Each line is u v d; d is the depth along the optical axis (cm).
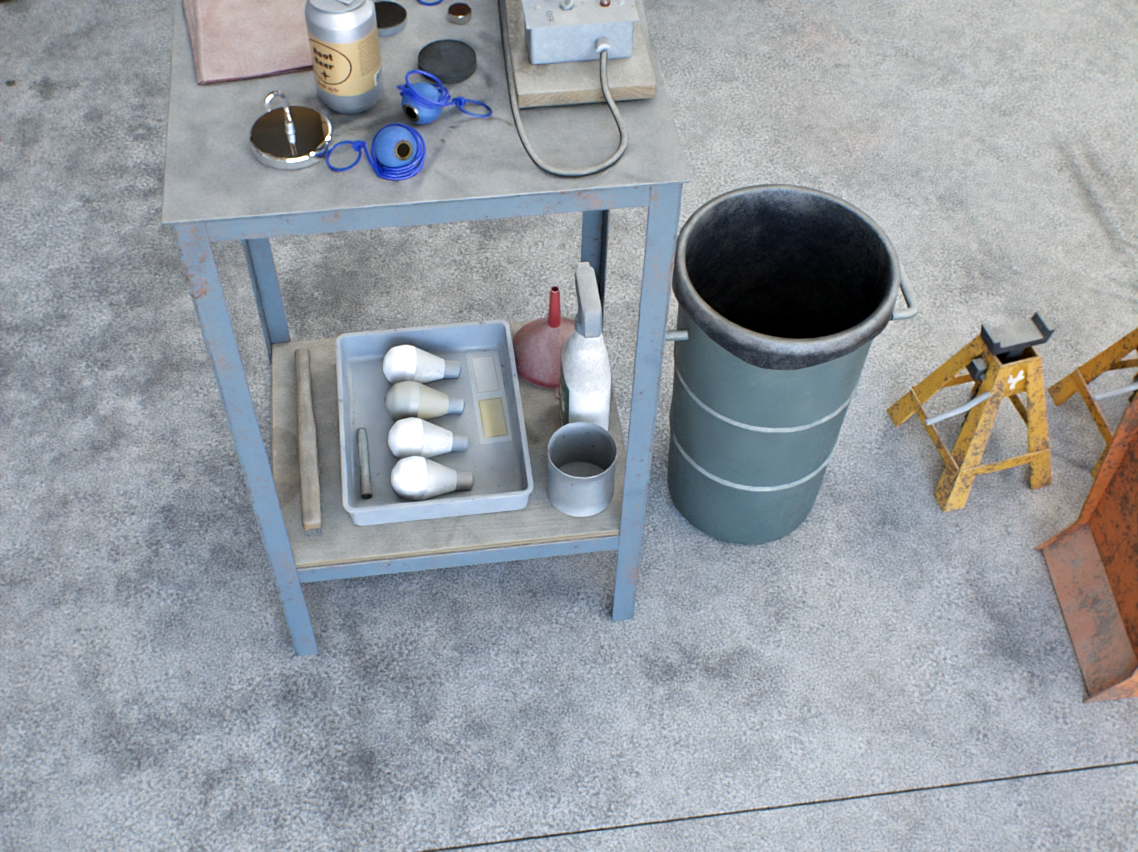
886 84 275.4
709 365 177.7
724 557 207.0
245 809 181.9
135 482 213.4
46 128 263.0
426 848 179.1
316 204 128.6
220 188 129.7
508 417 191.6
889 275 174.4
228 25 143.7
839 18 288.2
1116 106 272.4
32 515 209.4
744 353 169.5
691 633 199.0
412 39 143.9
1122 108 272.1
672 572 205.2
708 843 180.2
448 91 134.9
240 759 186.1
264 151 130.9
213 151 132.8
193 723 189.2
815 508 212.7
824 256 188.8
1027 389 202.6
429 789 184.0
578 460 187.1
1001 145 264.8
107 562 204.6
